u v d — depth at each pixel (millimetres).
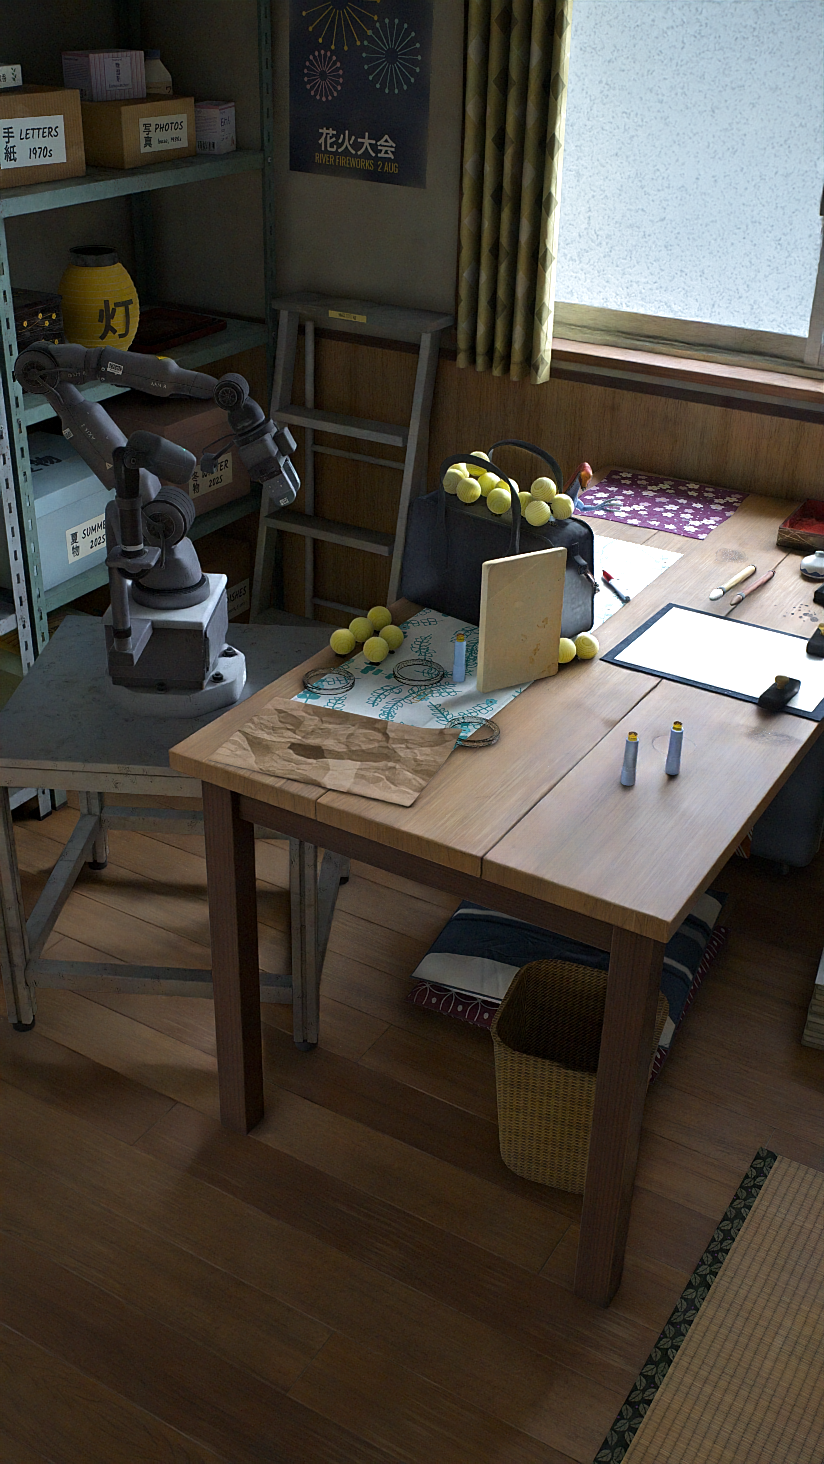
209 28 3250
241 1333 2032
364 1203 2243
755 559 2683
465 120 2942
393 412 3408
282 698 2159
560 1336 2037
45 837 3127
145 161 3023
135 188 2915
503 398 3240
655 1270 2140
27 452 2848
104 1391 1948
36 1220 2202
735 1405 1941
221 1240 2175
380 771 1977
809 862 3009
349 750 2026
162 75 3225
